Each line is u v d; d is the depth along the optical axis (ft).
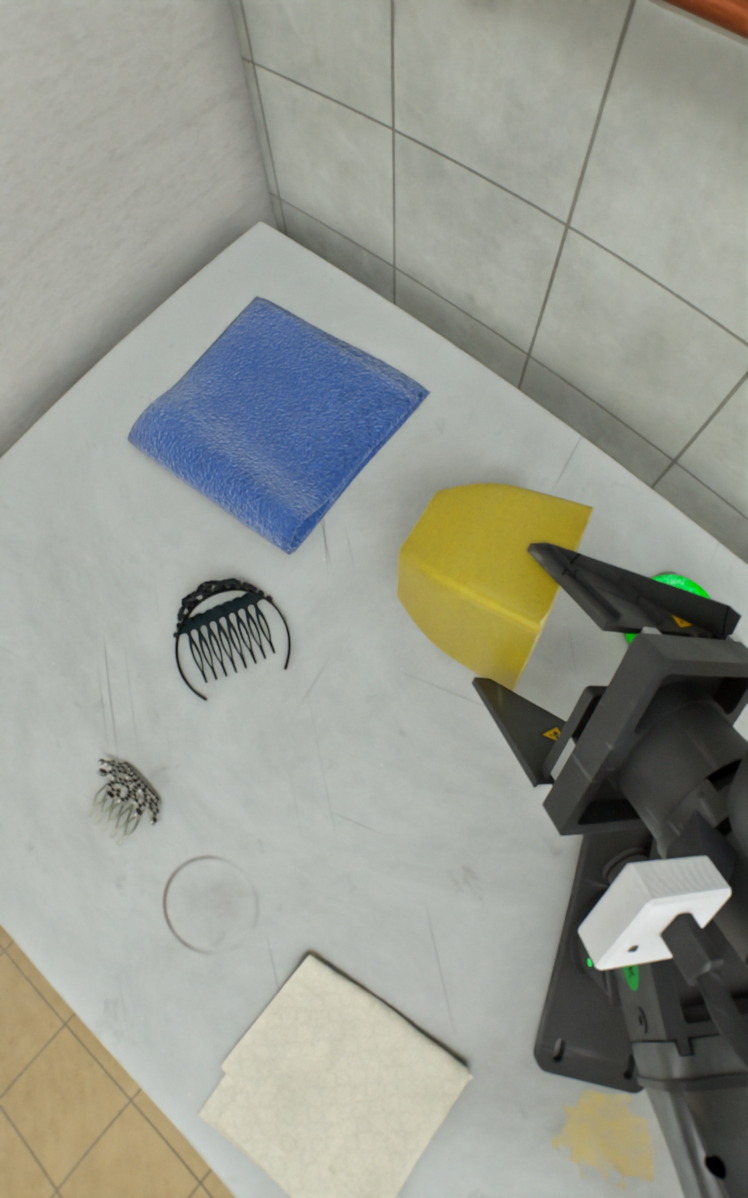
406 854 1.387
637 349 1.444
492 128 1.228
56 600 1.607
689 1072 0.791
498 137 1.237
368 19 1.197
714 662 0.817
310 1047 1.246
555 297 1.511
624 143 1.049
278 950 1.329
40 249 1.493
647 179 1.075
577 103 1.049
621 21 0.882
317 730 1.482
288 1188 1.162
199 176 1.743
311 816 1.422
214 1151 1.194
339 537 1.626
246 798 1.439
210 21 1.409
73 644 1.569
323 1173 1.166
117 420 1.764
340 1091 1.213
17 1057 3.697
